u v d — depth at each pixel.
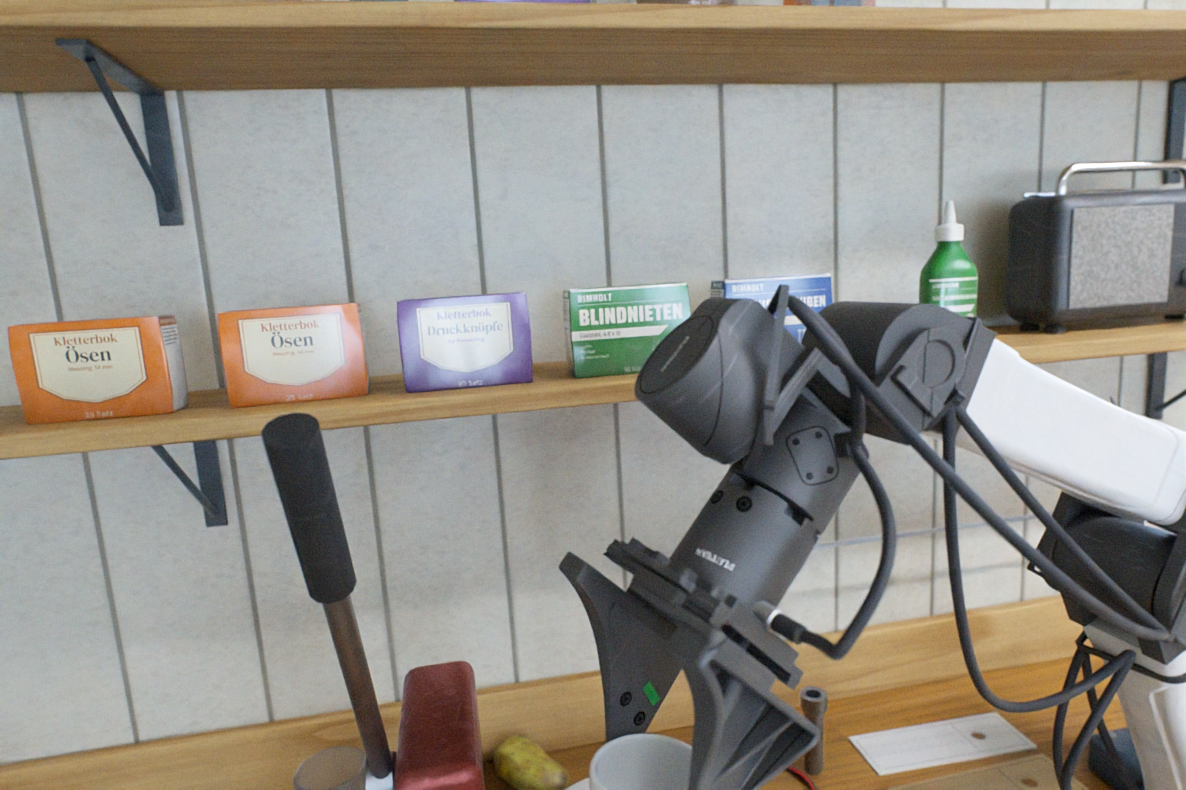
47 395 0.617
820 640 0.321
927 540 1.000
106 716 0.823
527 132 0.814
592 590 0.375
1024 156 0.939
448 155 0.802
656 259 0.865
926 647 1.000
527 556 0.891
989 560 1.026
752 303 0.348
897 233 0.920
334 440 0.825
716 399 0.339
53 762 0.802
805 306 0.340
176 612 0.820
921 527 0.995
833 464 0.363
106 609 0.805
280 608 0.842
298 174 0.775
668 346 0.373
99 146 0.735
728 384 0.339
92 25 0.549
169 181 0.743
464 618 0.888
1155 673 0.467
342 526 0.379
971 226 0.940
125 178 0.744
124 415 0.629
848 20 0.661
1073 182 0.959
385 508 0.848
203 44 0.603
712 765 0.339
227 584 0.826
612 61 0.724
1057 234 0.811
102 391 0.623
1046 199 0.822
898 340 0.357
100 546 0.795
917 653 0.999
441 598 0.878
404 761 0.512
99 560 0.796
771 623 0.339
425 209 0.806
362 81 0.742
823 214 0.898
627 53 0.700
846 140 0.888
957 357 0.360
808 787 0.825
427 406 0.641
